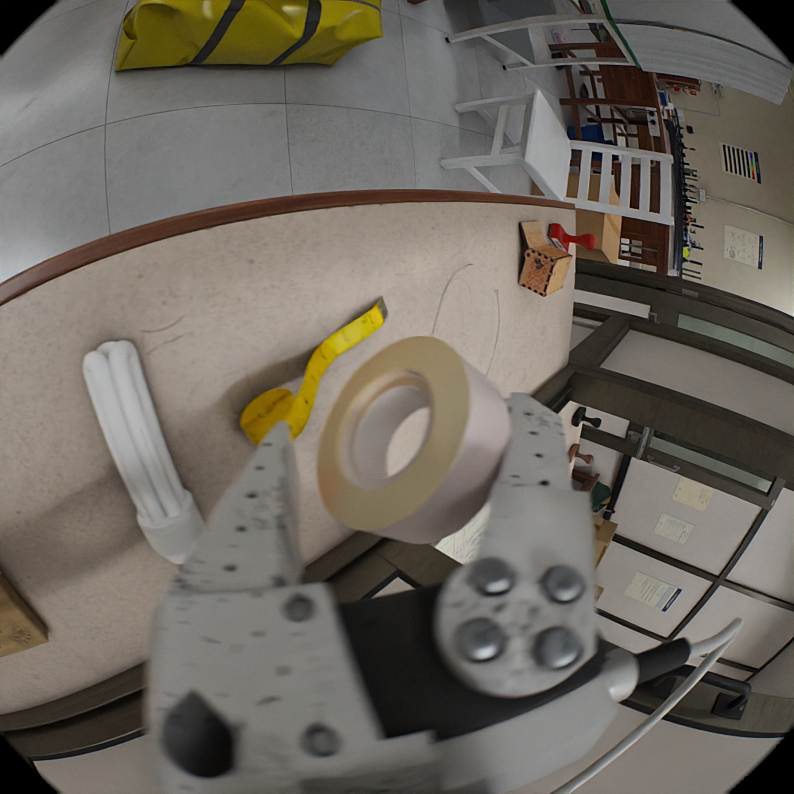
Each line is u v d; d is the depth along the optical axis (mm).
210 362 213
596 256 2062
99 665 173
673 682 161
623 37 779
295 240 229
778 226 2525
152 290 173
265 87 856
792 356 1149
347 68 1010
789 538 1275
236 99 814
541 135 1220
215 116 798
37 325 126
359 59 1021
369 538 351
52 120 426
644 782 90
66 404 150
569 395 668
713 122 2561
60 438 150
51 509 148
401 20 1037
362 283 280
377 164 1274
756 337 1234
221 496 242
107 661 180
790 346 1060
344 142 1141
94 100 498
